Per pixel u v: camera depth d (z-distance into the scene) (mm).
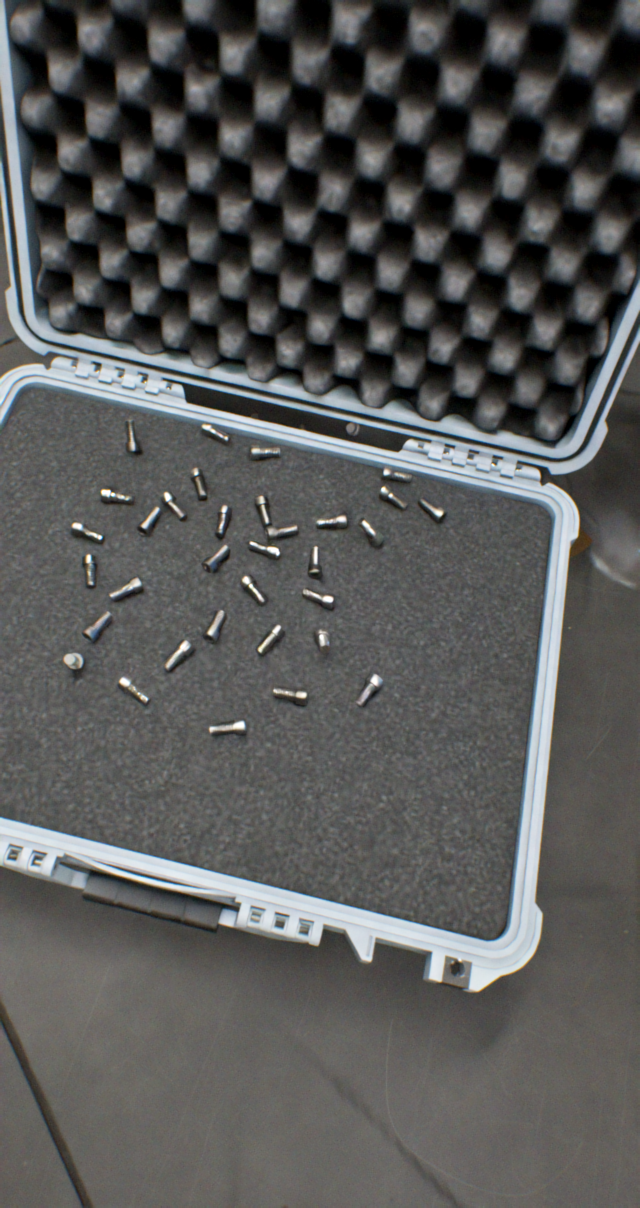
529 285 591
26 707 567
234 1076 609
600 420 644
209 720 574
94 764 553
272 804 550
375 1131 600
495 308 611
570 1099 620
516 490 680
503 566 652
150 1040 615
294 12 512
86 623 600
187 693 582
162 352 687
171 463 673
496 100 537
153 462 672
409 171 575
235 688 586
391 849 543
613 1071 631
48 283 666
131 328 673
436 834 550
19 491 648
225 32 528
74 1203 566
